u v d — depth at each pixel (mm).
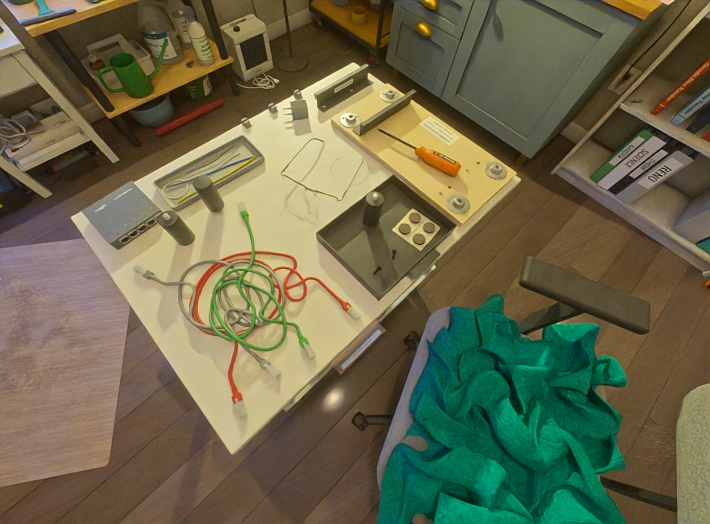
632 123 1459
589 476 537
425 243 580
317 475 995
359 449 1031
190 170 629
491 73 1381
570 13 1057
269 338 494
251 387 462
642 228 1457
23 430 1012
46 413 1035
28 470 967
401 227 587
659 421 1108
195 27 1389
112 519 926
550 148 1680
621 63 1375
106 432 1020
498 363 676
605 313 570
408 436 645
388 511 586
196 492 963
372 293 526
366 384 1120
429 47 1522
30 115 1363
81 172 1455
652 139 1222
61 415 1035
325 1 1951
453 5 1322
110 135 1587
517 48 1246
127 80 1337
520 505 526
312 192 623
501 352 659
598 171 1444
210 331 481
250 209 599
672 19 1191
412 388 692
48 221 1354
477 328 703
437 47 1492
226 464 997
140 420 1040
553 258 1381
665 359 1206
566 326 734
